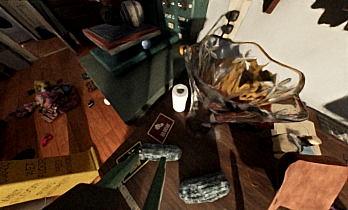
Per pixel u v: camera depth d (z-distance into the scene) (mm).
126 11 221
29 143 802
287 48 244
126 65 266
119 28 267
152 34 271
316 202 118
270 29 244
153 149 163
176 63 325
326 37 187
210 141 210
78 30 1880
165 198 150
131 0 227
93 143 847
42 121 947
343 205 140
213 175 155
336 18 164
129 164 117
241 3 247
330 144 207
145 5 332
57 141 834
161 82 265
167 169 176
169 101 274
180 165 181
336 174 106
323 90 242
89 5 1818
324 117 256
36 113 1002
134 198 148
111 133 915
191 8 199
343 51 181
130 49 304
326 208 116
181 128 227
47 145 805
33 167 398
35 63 1667
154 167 177
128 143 201
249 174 172
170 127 226
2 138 808
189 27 233
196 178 158
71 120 974
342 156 190
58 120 965
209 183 138
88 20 1933
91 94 1212
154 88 250
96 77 272
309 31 199
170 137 213
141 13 243
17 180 328
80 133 895
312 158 118
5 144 778
